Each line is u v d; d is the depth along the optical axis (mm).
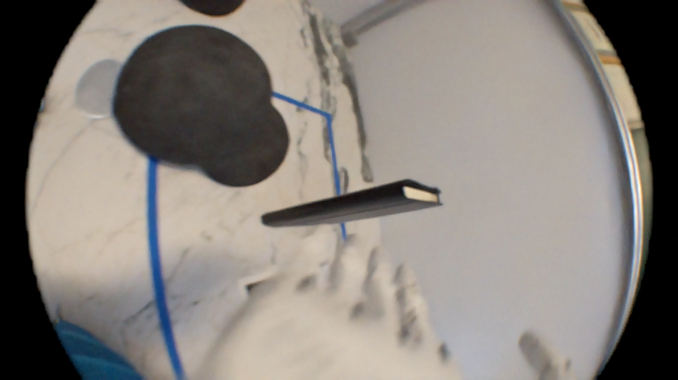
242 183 335
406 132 606
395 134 624
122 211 204
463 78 513
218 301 277
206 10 296
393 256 620
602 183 320
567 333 340
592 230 335
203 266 272
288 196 410
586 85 323
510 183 457
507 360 422
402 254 606
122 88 162
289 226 386
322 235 129
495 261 470
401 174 613
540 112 408
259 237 349
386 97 640
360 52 692
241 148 278
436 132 559
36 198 102
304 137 469
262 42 414
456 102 527
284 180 409
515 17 410
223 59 197
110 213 191
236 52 211
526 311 415
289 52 475
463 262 514
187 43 177
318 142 501
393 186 234
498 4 431
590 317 306
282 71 448
